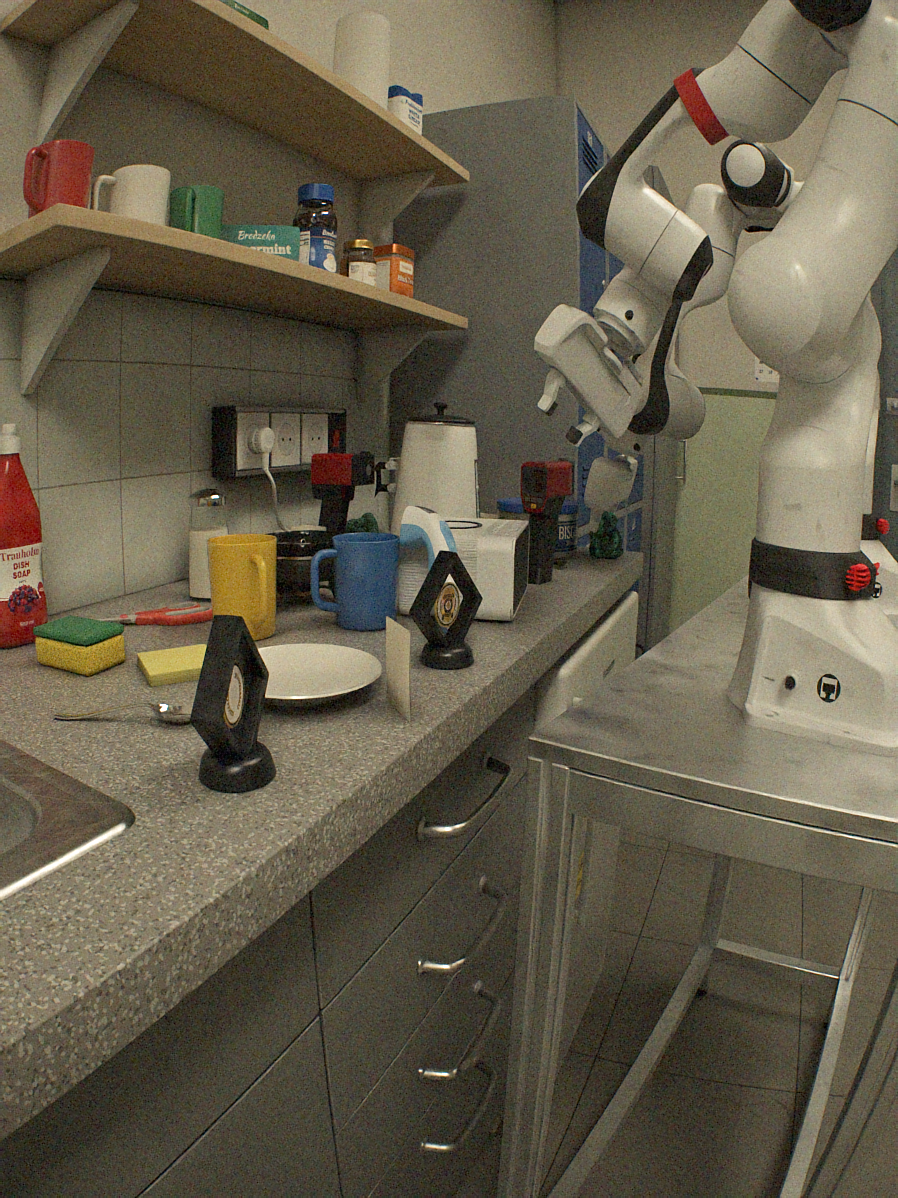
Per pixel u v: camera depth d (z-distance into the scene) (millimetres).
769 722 601
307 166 1280
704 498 2726
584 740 593
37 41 675
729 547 2710
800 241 517
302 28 1187
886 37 449
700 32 2386
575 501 1400
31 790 414
